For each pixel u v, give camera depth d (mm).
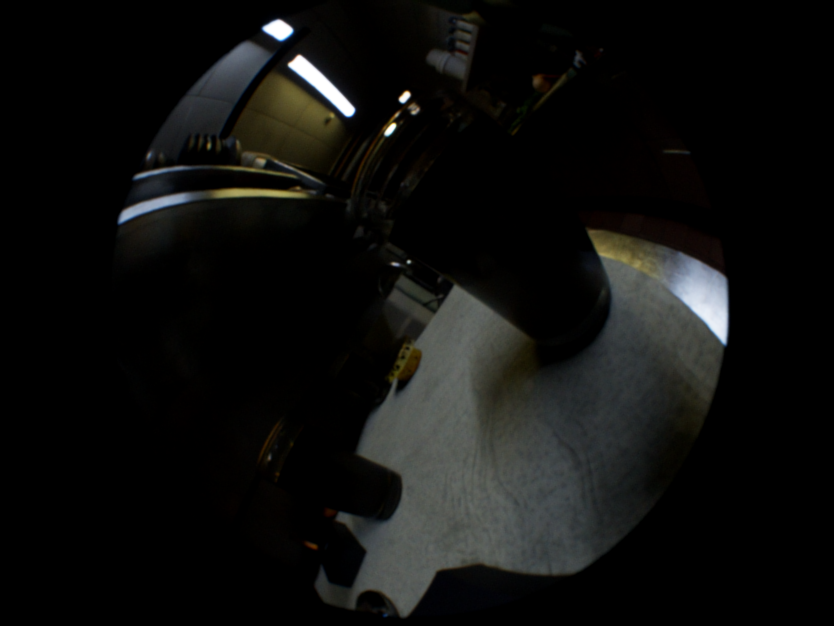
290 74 582
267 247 397
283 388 428
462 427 119
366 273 1331
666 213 391
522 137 1044
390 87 1746
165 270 117
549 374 83
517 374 106
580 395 60
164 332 135
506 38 353
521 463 63
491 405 109
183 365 199
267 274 456
